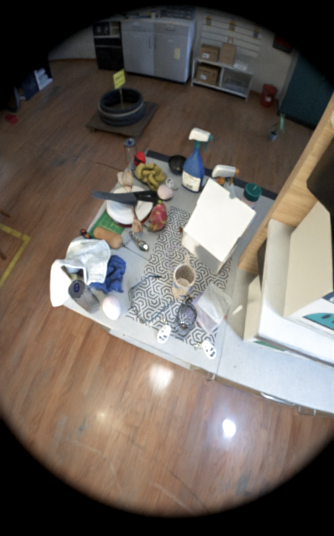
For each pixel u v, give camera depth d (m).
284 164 2.494
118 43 2.962
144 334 0.683
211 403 1.348
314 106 2.645
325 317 0.361
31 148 2.387
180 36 2.616
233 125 2.791
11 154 2.338
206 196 0.700
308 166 0.403
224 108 2.992
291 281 0.450
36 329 1.478
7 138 2.498
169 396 1.355
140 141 2.498
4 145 2.428
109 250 0.775
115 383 1.368
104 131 2.565
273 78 2.968
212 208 0.697
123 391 1.350
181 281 0.761
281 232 0.537
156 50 2.866
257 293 0.669
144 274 0.775
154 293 0.745
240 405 1.348
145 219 0.870
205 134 0.739
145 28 2.621
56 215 1.945
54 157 2.315
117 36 2.878
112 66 3.324
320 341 0.416
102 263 0.724
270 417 1.316
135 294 0.739
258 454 1.211
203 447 1.228
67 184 2.129
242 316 0.729
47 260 1.733
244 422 1.301
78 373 1.375
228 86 3.103
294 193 0.467
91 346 1.462
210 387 1.393
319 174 0.370
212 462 1.189
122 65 3.278
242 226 0.659
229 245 0.687
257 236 0.638
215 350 0.661
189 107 2.931
